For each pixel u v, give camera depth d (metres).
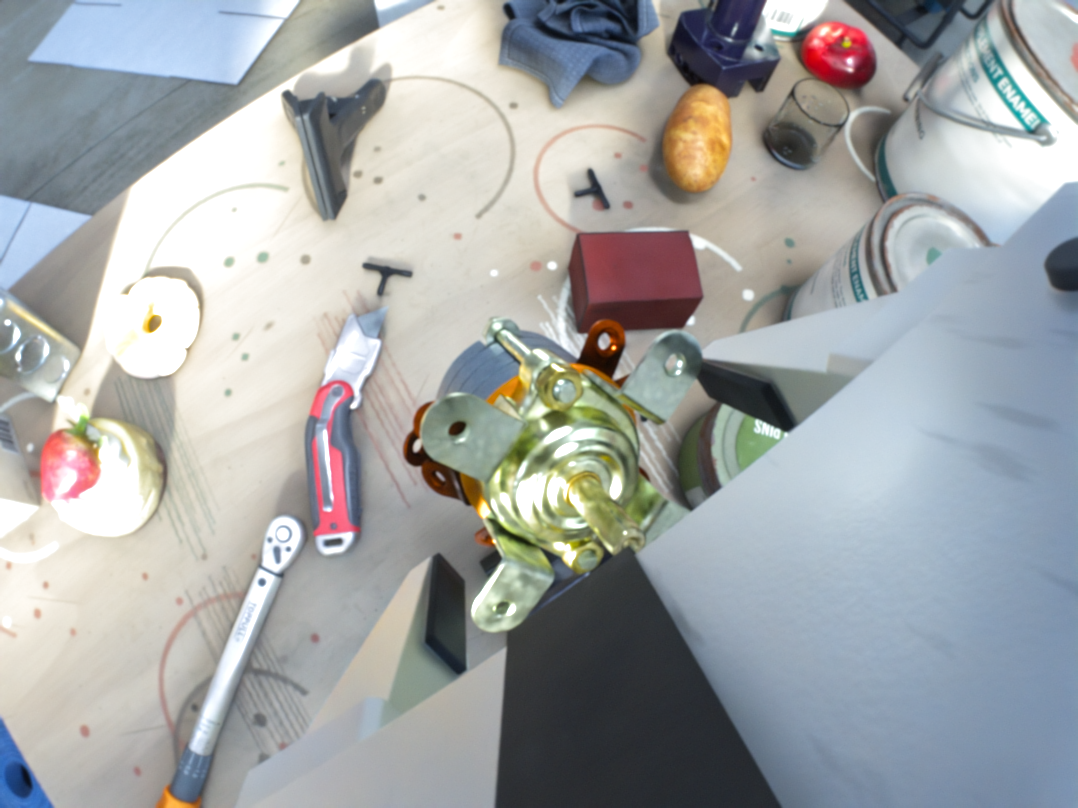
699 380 0.118
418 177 0.433
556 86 0.438
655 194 0.439
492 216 0.427
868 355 0.057
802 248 0.436
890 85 0.491
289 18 1.388
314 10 1.397
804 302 0.384
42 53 1.347
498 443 0.095
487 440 0.094
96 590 0.349
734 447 0.323
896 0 1.559
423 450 0.126
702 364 0.112
